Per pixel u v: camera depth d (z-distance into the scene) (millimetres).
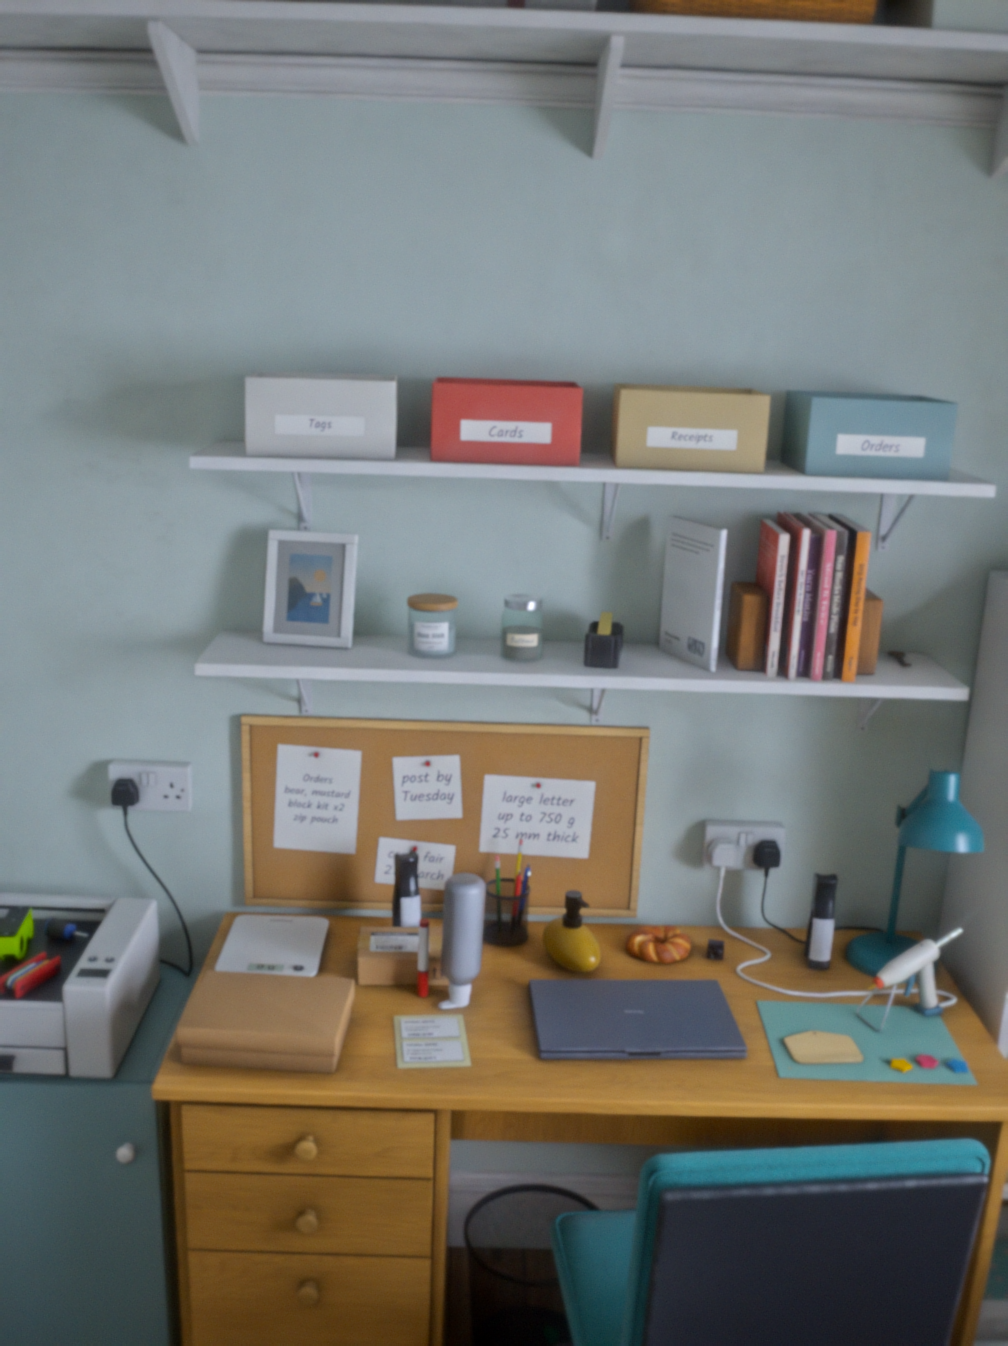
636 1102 1920
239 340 2207
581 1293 1929
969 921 2330
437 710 2387
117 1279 2220
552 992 2175
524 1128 2530
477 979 2251
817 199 2147
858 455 2058
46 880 2478
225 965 2228
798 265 2176
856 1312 1605
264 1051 1950
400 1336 2074
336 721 2373
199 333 2204
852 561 2114
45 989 2144
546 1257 2661
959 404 2239
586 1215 2099
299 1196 2000
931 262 2175
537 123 2114
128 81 2083
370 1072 1968
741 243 2166
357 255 2170
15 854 2463
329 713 2388
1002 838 2196
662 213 2153
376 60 2064
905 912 2501
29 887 2482
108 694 2377
